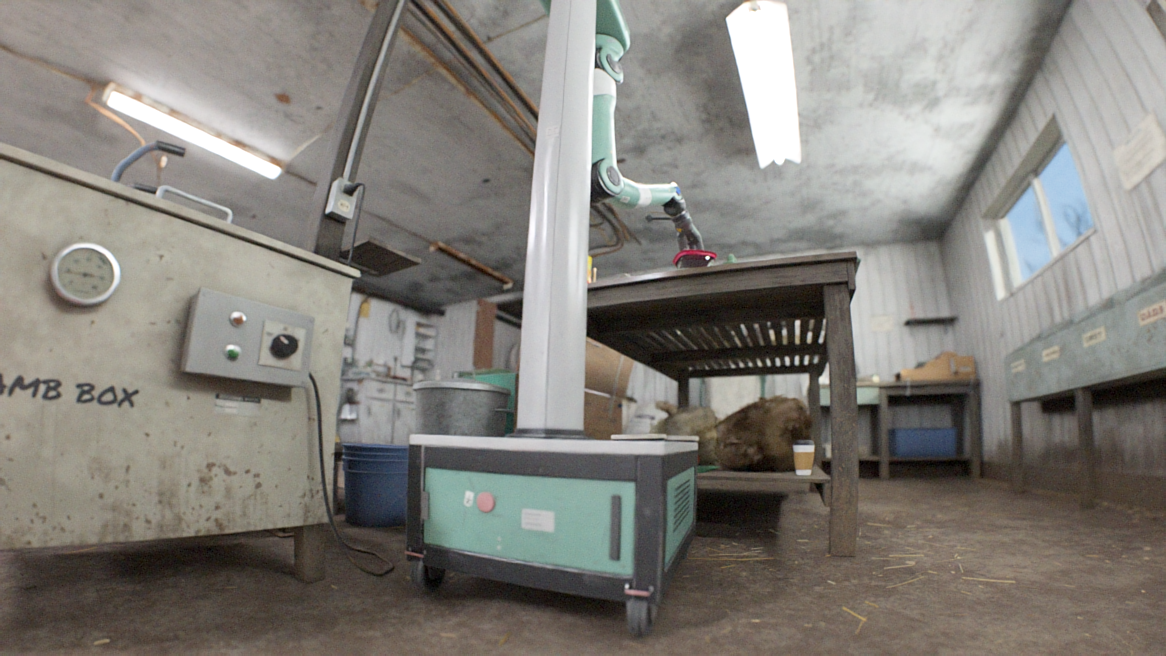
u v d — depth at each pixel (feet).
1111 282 3.910
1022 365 5.528
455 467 2.270
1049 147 5.066
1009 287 7.378
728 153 8.257
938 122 6.219
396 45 5.437
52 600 1.233
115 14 3.521
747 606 2.229
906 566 2.699
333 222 3.702
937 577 2.377
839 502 3.192
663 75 6.241
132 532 1.392
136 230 1.415
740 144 7.916
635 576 1.870
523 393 2.430
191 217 1.617
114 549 2.061
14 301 0.993
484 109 7.059
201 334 1.620
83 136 5.684
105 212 1.281
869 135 7.015
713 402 11.798
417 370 19.399
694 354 7.102
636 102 6.948
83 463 1.237
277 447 2.098
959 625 1.645
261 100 6.130
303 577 2.204
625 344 6.394
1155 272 3.038
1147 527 2.590
